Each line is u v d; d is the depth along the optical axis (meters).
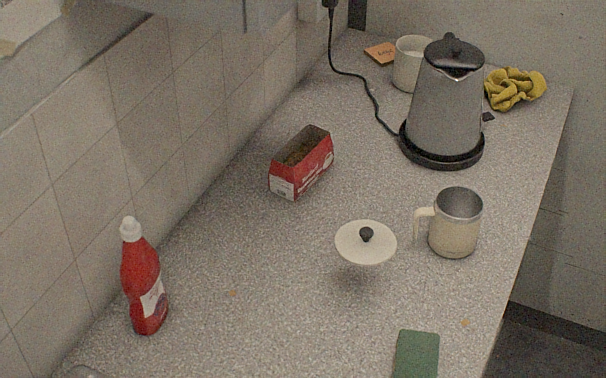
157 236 1.263
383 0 1.782
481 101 1.387
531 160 1.461
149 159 1.163
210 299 1.187
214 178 1.406
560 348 2.192
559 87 1.665
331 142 1.403
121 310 1.166
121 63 1.013
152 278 1.067
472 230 1.215
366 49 1.755
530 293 2.168
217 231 1.305
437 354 1.069
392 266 1.245
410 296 1.195
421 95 1.382
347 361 1.098
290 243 1.284
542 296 2.153
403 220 1.329
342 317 1.162
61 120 0.927
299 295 1.196
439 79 1.331
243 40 1.344
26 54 0.841
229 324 1.149
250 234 1.300
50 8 0.850
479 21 1.698
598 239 1.927
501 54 1.726
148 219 1.217
